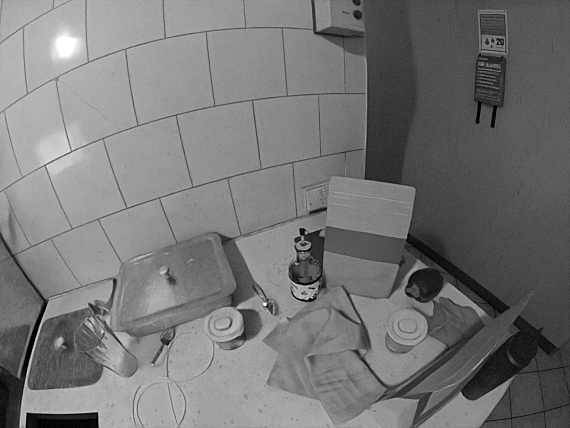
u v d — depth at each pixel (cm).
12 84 17.0
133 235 54.3
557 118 59.4
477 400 23.7
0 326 18.0
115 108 38.3
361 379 32.0
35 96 23.6
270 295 51.6
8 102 18.3
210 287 46.1
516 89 76.0
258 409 29.1
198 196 59.5
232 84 49.7
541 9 35.4
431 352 34.8
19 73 17.3
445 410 24.3
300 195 75.5
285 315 46.5
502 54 73.1
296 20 47.1
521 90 73.4
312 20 48.7
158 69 39.3
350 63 60.3
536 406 52.5
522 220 97.2
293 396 31.2
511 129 89.0
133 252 56.2
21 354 21.8
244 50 46.4
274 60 51.0
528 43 55.1
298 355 37.9
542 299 86.0
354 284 48.2
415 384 19.2
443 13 91.0
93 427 33.2
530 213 91.0
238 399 30.5
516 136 87.5
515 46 63.3
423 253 186.9
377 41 152.4
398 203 38.4
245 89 51.9
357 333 38.1
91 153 39.4
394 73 153.6
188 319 43.6
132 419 23.3
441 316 39.9
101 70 31.9
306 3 45.2
